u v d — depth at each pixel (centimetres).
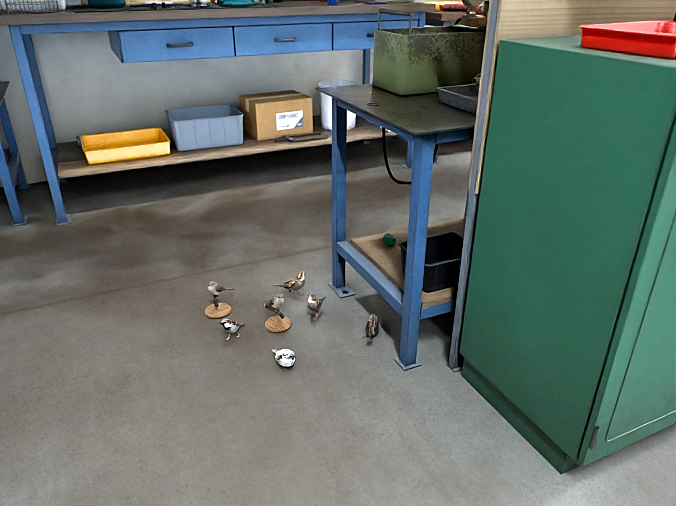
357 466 129.8
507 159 122.0
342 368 161.8
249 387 154.4
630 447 135.0
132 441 136.5
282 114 301.1
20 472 127.9
